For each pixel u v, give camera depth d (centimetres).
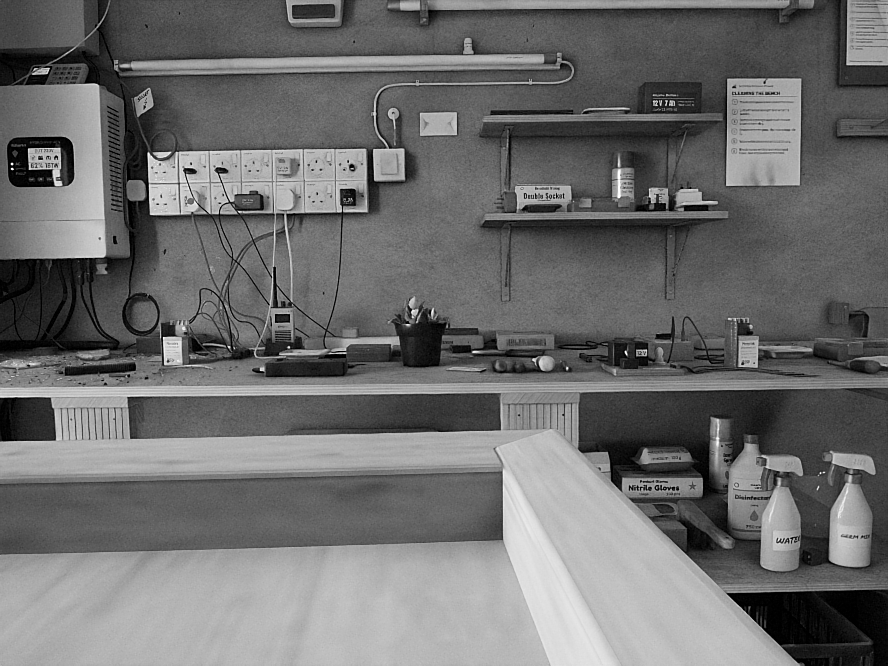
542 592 20.4
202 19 183.5
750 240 187.6
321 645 20.5
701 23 183.2
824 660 151.9
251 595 23.8
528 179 186.6
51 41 176.0
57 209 171.5
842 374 123.5
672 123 170.4
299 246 188.2
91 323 190.0
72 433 120.0
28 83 178.1
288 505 28.0
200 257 188.4
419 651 20.1
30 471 28.2
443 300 189.2
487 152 186.3
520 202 180.3
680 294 188.9
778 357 148.7
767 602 173.3
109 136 176.7
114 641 20.7
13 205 171.4
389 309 189.5
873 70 182.7
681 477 174.3
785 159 185.5
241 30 183.7
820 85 184.5
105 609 22.8
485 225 181.2
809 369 130.7
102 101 171.5
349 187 182.7
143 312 189.6
